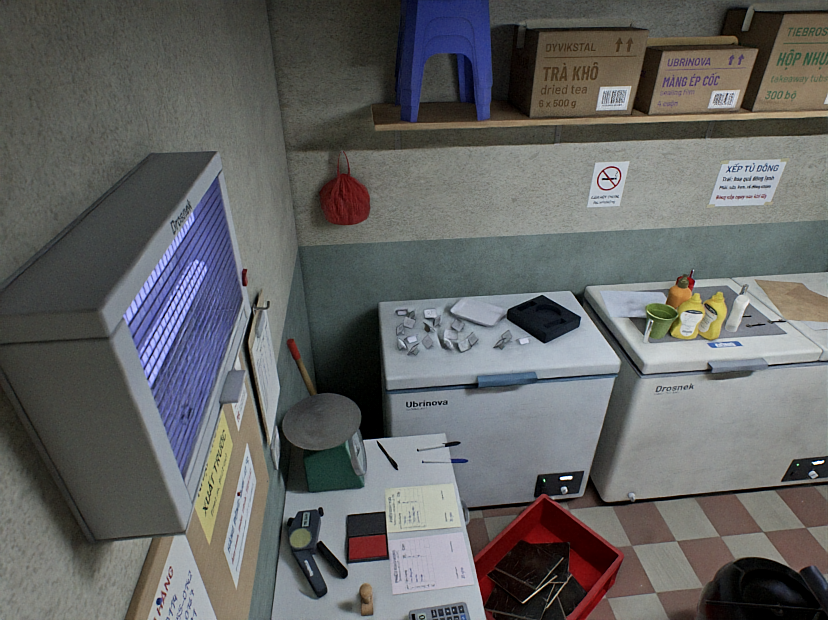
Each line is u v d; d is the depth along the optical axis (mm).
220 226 722
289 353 1798
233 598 908
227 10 1177
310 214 2155
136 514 473
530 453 2161
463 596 1289
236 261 756
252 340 1165
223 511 880
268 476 1266
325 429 1481
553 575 1972
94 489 451
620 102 1729
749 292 2331
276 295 1604
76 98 513
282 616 1250
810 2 1756
